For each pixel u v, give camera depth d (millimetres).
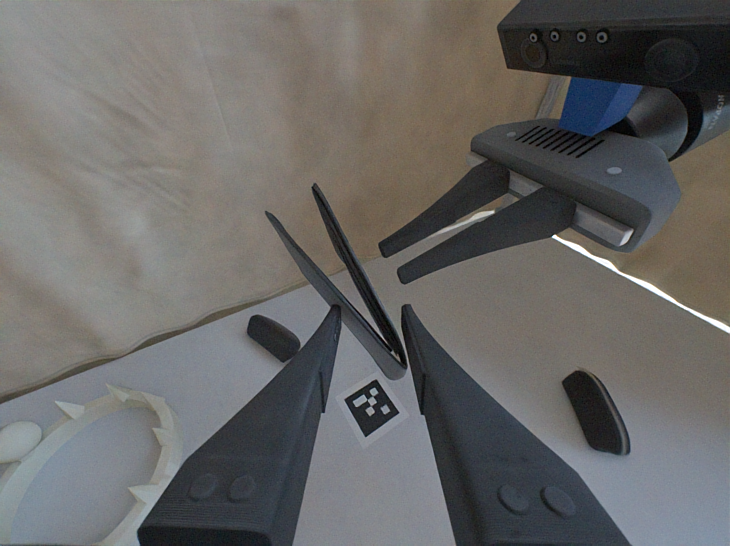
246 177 431
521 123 194
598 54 129
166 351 511
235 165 411
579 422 407
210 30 313
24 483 361
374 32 399
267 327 488
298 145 444
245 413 67
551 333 527
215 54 327
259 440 60
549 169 158
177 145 366
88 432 413
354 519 337
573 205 145
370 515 340
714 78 101
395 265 676
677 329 530
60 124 299
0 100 271
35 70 271
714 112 148
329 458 384
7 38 251
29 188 323
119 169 353
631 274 633
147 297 474
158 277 457
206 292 537
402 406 433
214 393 453
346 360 492
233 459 55
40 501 354
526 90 625
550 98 630
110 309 455
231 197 436
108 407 423
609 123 149
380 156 525
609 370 471
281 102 396
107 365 492
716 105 147
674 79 111
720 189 480
